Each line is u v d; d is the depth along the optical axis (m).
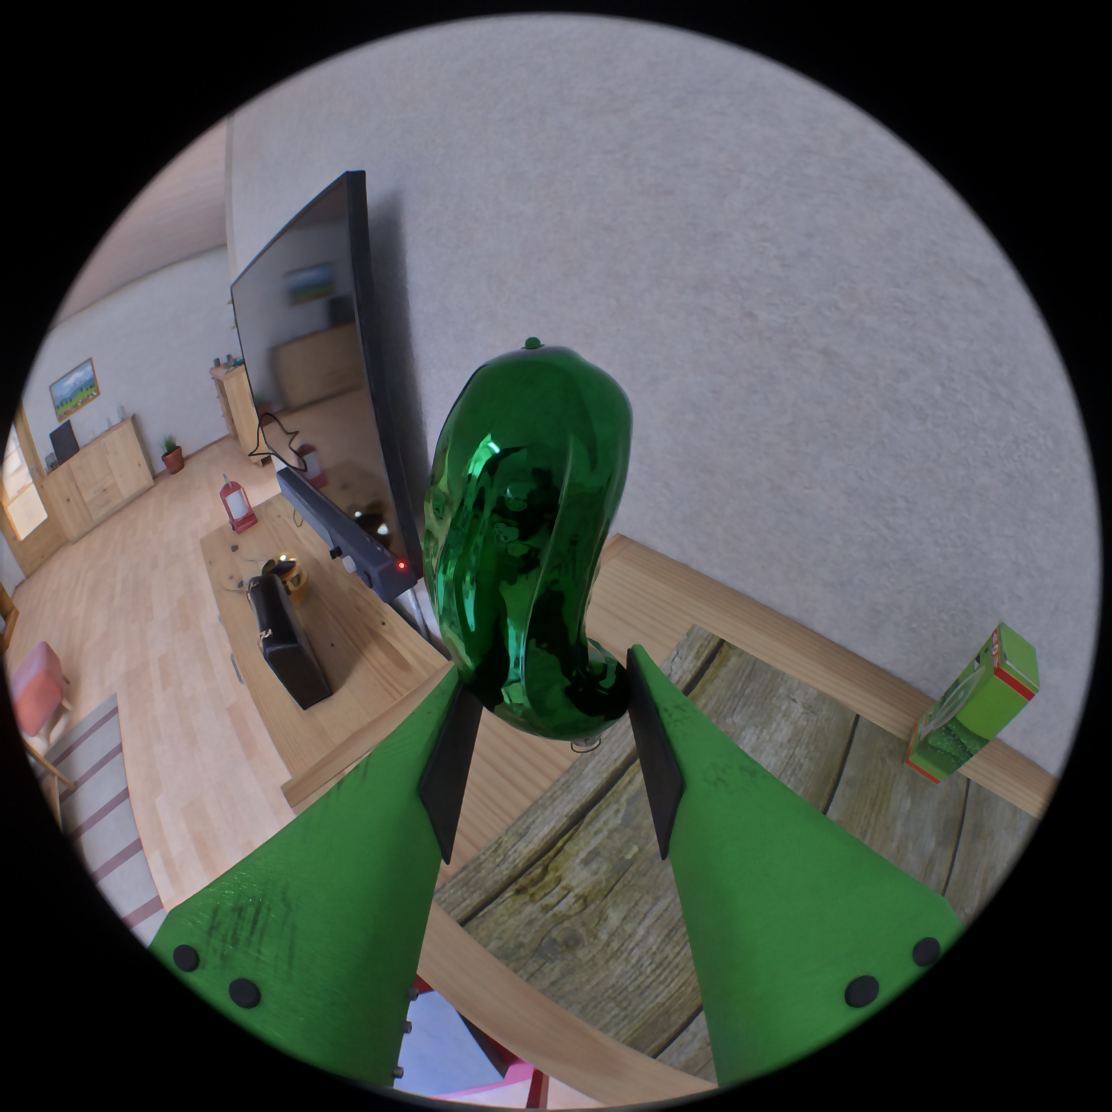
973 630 0.176
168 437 2.993
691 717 0.079
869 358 0.167
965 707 0.137
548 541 0.068
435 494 0.071
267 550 1.146
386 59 0.181
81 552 2.185
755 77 0.088
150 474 2.940
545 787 0.206
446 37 0.141
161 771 0.965
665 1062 0.078
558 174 0.219
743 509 0.284
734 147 0.137
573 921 0.147
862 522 0.220
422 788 0.063
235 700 1.278
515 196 0.253
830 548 0.246
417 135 0.254
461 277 0.343
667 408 0.286
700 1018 0.096
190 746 1.083
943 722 0.156
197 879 0.699
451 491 0.068
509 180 0.245
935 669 0.210
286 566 0.979
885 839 0.148
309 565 1.081
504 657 0.080
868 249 0.129
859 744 0.202
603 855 0.174
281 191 0.475
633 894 0.156
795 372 0.207
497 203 0.267
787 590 0.287
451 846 0.072
